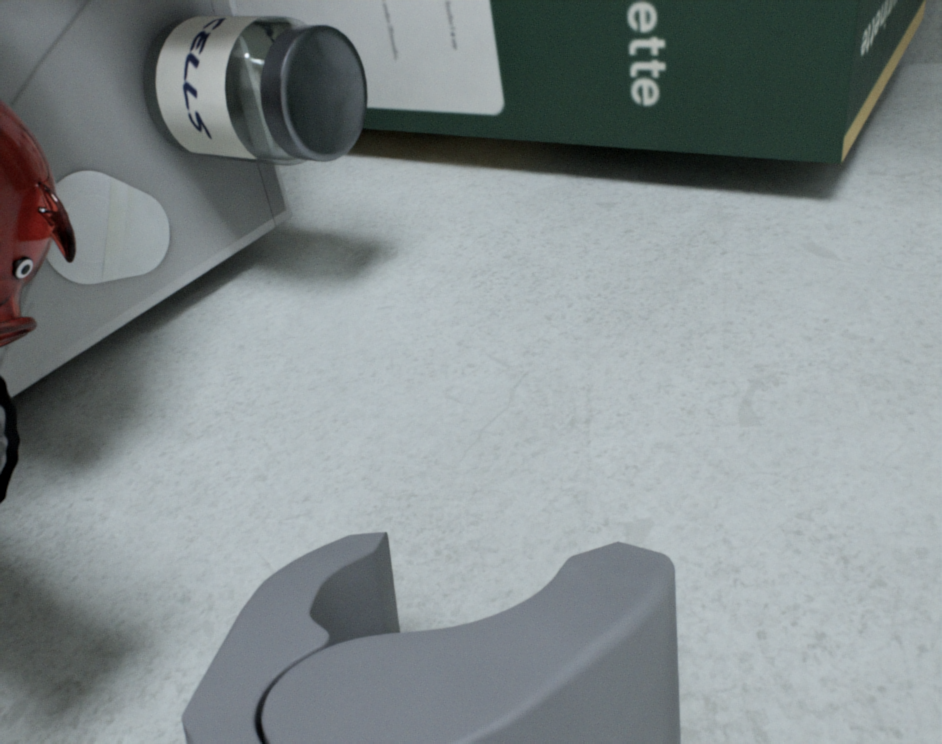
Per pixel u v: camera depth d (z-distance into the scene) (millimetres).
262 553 347
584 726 169
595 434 378
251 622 192
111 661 312
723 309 446
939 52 694
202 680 172
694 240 512
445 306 489
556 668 164
